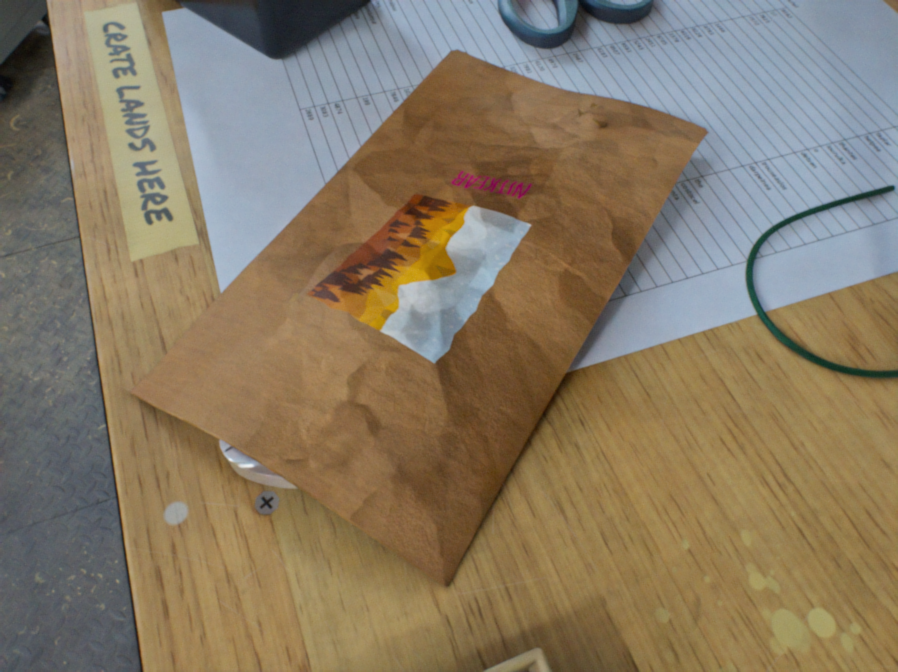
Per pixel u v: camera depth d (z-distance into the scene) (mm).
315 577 232
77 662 1007
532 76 375
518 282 278
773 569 236
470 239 287
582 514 245
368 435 241
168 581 231
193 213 319
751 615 228
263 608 226
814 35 400
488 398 257
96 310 289
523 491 249
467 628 224
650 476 253
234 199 323
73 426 1209
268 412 243
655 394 272
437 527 236
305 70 375
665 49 390
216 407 248
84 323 1324
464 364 259
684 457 257
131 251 305
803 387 274
